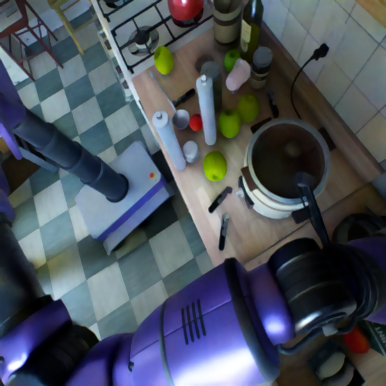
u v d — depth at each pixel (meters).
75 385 0.315
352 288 0.301
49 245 1.851
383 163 0.658
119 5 1.199
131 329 1.577
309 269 0.251
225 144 0.852
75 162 1.083
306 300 0.238
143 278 1.661
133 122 2.056
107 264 1.732
